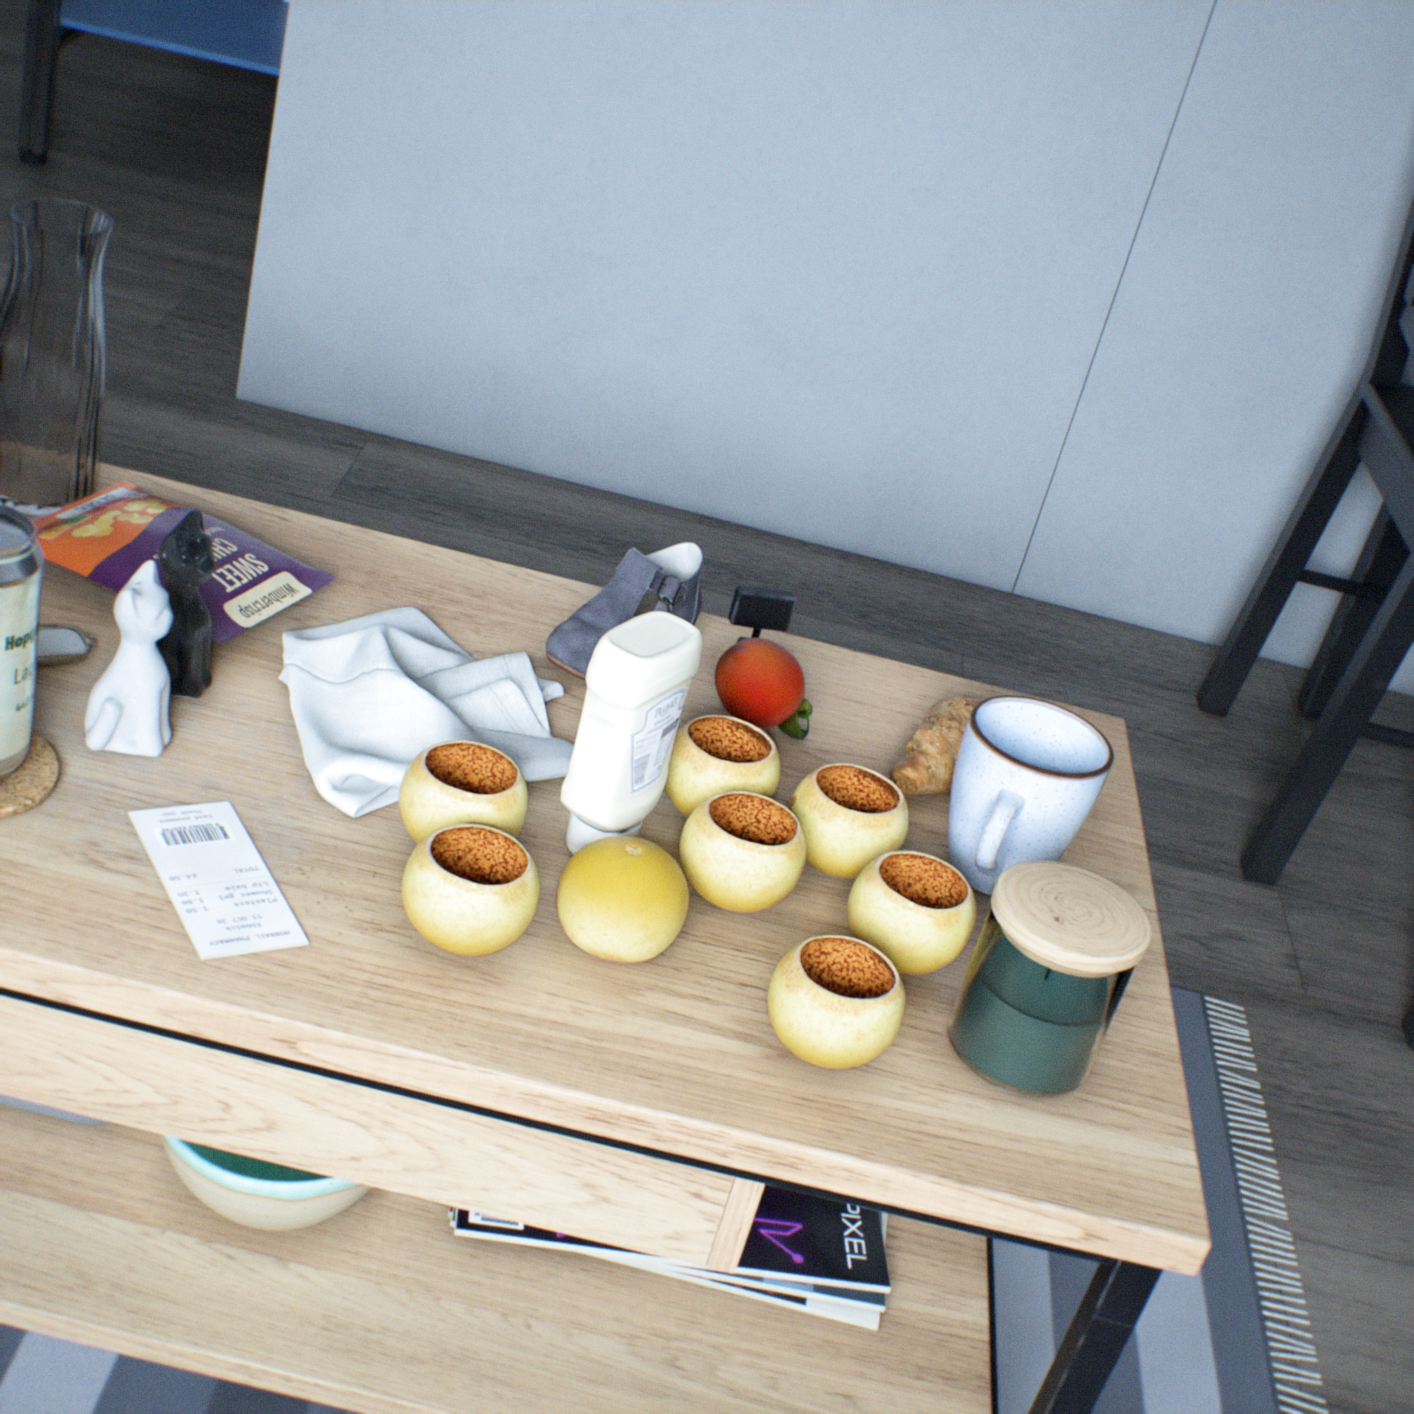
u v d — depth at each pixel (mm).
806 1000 1049
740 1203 1090
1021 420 2571
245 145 3567
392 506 2494
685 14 2366
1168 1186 1066
